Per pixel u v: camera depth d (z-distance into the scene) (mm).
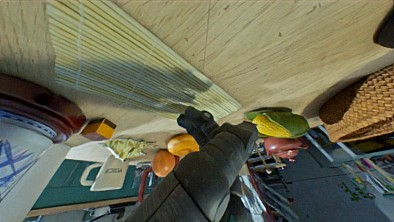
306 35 104
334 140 206
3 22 73
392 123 211
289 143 256
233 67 125
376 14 95
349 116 168
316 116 267
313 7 87
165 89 131
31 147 106
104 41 82
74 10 68
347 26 101
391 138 1560
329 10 89
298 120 187
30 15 72
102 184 265
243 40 102
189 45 100
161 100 146
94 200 1008
